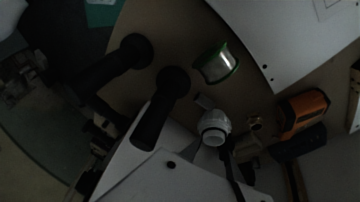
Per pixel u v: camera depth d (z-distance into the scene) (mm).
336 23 70
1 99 502
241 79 199
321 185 194
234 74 197
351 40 68
